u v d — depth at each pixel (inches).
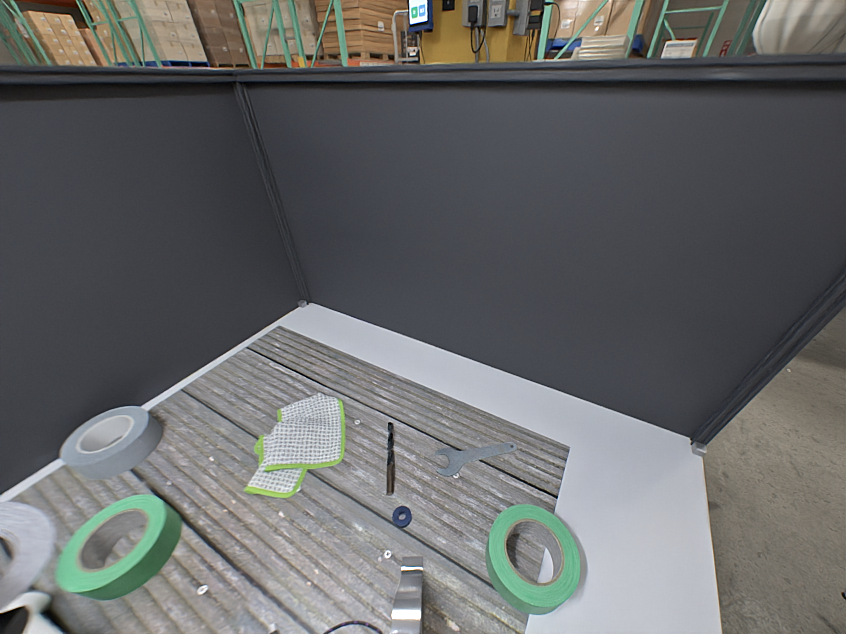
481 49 46.28
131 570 16.97
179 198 25.59
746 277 17.65
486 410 27.30
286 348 33.67
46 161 19.19
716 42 224.97
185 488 22.14
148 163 23.29
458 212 23.82
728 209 16.42
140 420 24.20
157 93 22.56
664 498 21.51
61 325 21.92
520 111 18.38
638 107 15.90
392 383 29.72
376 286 32.98
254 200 30.93
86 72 19.11
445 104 20.08
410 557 18.86
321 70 21.95
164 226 25.29
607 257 20.55
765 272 17.13
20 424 21.65
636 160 17.10
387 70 19.89
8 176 18.18
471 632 16.31
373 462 23.58
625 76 14.95
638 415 26.29
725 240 17.18
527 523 18.86
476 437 25.20
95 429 23.87
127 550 19.22
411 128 21.98
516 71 16.95
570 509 20.99
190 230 26.95
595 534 19.83
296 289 38.75
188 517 20.66
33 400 21.84
